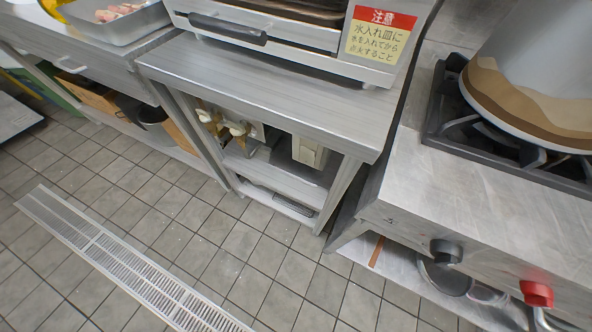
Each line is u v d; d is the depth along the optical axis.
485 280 0.330
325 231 0.983
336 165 0.728
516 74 0.258
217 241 0.948
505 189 0.292
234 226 0.988
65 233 0.962
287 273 0.877
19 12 0.496
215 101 0.367
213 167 0.849
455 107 0.588
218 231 0.974
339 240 0.618
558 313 0.304
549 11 0.222
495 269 0.287
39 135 1.291
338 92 0.341
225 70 0.372
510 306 0.682
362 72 0.305
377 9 0.236
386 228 0.348
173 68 0.373
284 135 0.805
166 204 1.045
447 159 0.321
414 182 0.296
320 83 0.354
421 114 0.378
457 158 0.322
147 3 0.524
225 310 0.802
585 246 0.249
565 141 0.258
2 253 0.904
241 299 0.822
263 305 0.812
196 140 0.693
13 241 0.933
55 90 1.097
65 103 1.273
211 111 0.554
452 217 0.267
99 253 0.917
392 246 0.784
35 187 1.089
